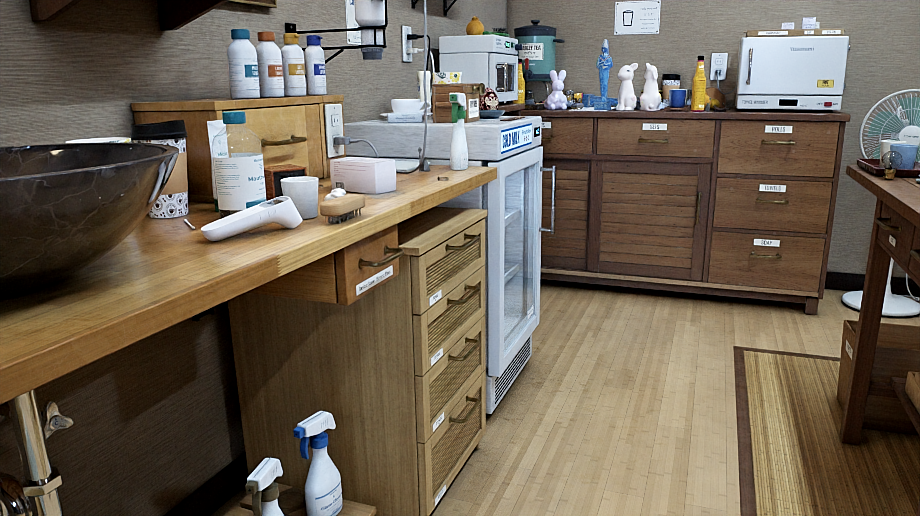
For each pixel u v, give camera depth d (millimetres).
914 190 1452
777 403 2021
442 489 1497
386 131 1812
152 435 1348
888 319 2702
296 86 1426
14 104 1017
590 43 3219
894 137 2655
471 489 1620
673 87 3057
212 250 868
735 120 2678
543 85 3352
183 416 1429
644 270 2975
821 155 2597
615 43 3178
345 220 1045
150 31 1257
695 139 2752
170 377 1384
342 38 1907
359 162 1277
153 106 1206
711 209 2800
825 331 2587
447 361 1462
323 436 1239
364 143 1845
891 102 2828
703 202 2809
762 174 2694
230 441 1585
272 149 1321
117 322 613
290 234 953
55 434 1134
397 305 1312
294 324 1417
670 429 1882
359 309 1347
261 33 1326
